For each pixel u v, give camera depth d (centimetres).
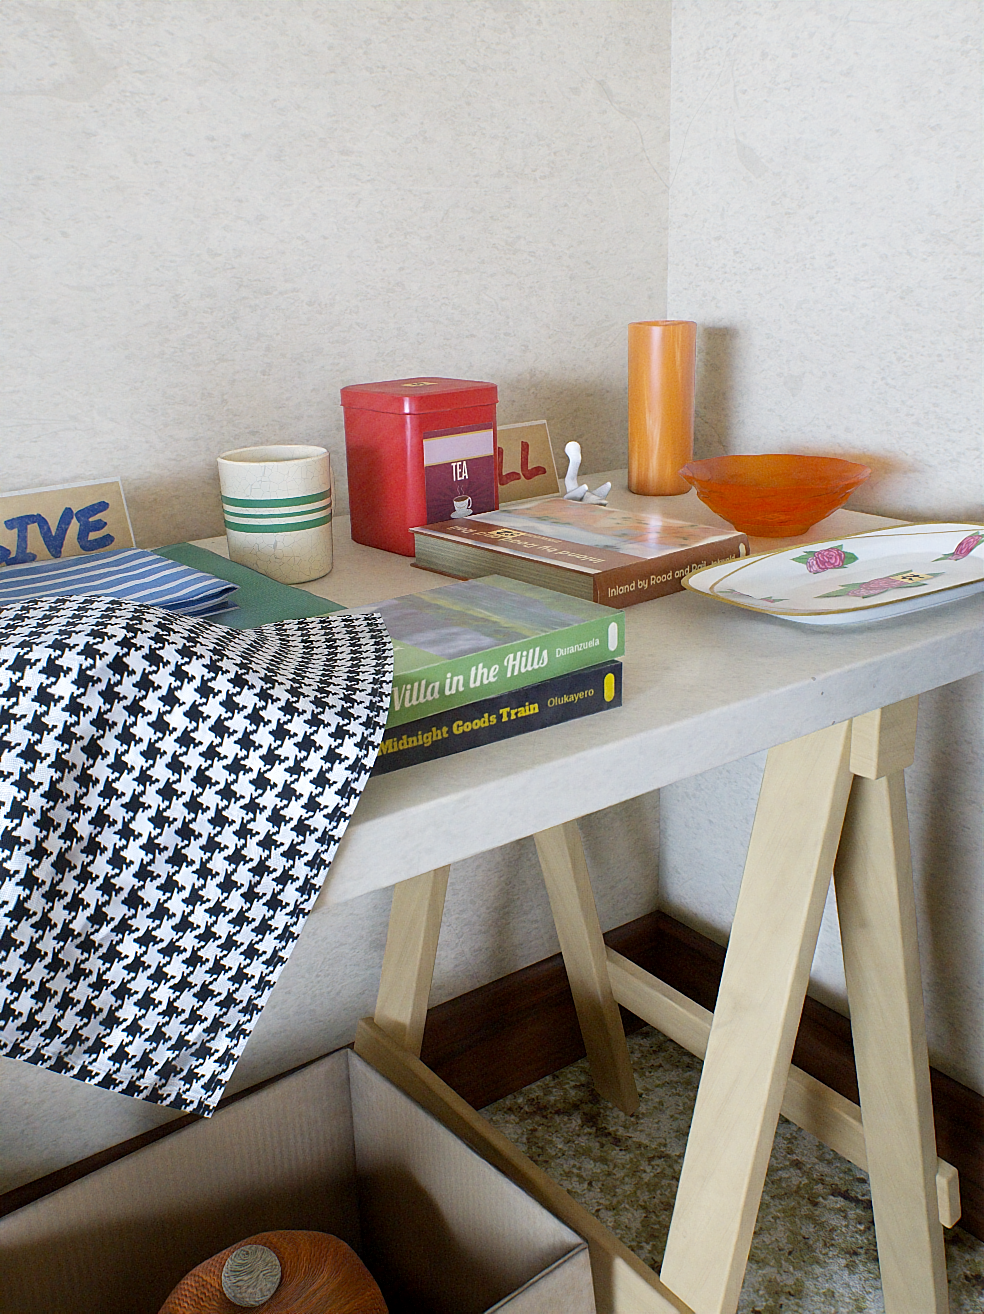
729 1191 89.7
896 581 86.8
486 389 100.9
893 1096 102.0
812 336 123.6
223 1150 109.4
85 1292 103.4
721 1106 90.4
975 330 109.3
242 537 92.7
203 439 110.7
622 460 140.3
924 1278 110.0
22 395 100.8
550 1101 149.8
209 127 104.5
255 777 52.1
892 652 75.2
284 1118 113.1
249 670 53.3
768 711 69.5
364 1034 126.6
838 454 124.0
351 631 64.9
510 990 147.8
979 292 108.3
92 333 102.9
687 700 68.3
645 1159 140.0
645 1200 134.1
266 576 87.7
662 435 119.2
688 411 119.5
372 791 58.2
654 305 137.7
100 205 100.9
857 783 89.1
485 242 123.0
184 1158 106.8
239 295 109.5
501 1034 147.9
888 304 115.9
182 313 106.9
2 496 93.8
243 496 91.4
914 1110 100.6
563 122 125.0
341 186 112.7
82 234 100.6
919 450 116.4
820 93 117.1
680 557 87.9
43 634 50.3
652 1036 161.4
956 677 79.7
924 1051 98.8
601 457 138.4
